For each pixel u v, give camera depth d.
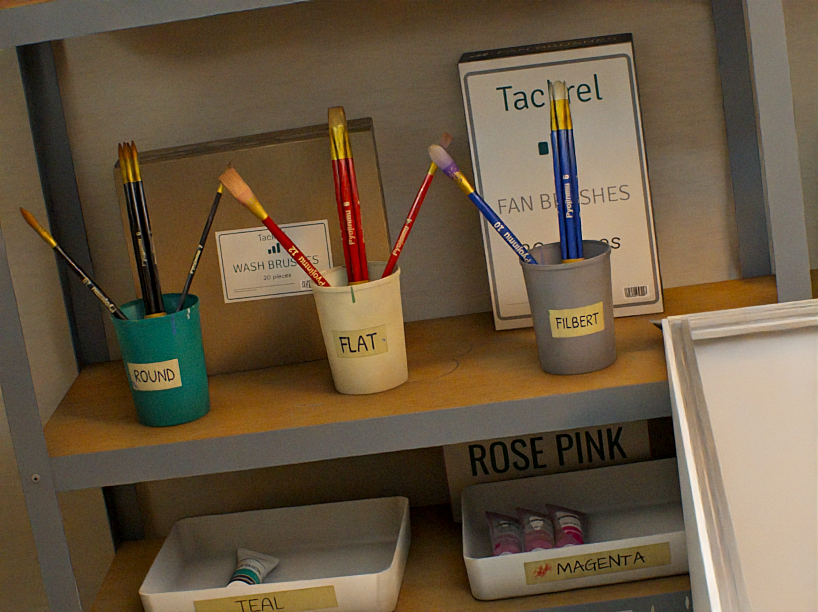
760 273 2.351
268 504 2.485
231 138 2.292
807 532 1.989
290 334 2.270
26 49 2.312
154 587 2.225
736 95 2.293
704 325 1.915
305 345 2.274
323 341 2.273
